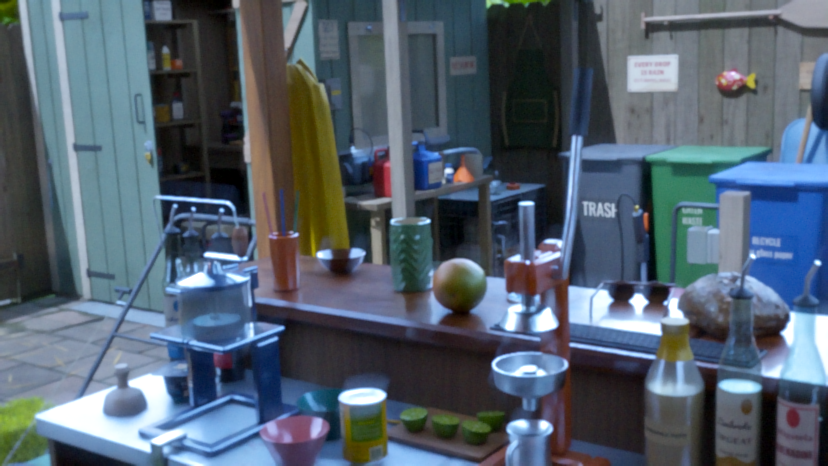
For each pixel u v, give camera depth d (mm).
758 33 5431
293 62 4757
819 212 4126
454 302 1788
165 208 7319
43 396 4650
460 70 6152
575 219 1422
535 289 1398
